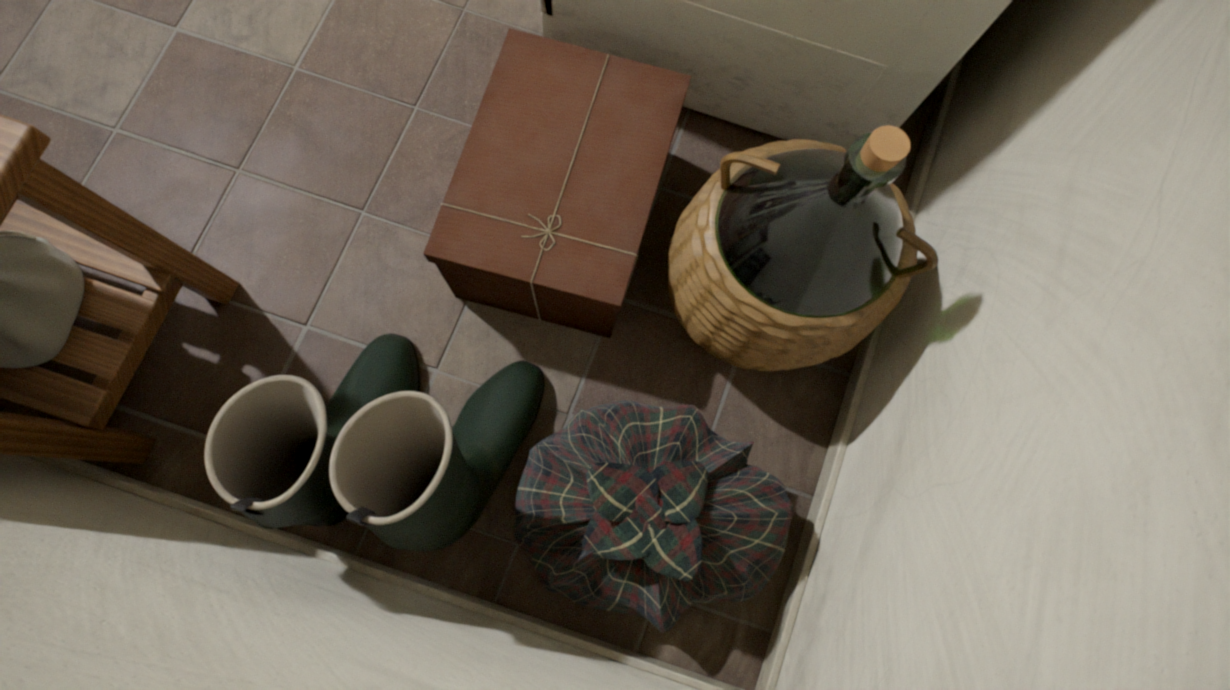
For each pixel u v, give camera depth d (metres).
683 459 0.876
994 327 0.702
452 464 0.659
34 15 1.109
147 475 0.966
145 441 0.952
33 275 0.810
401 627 0.722
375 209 1.068
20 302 0.800
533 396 0.966
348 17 1.137
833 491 0.964
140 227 0.798
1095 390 0.520
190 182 1.062
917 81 0.888
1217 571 0.372
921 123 1.148
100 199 0.729
